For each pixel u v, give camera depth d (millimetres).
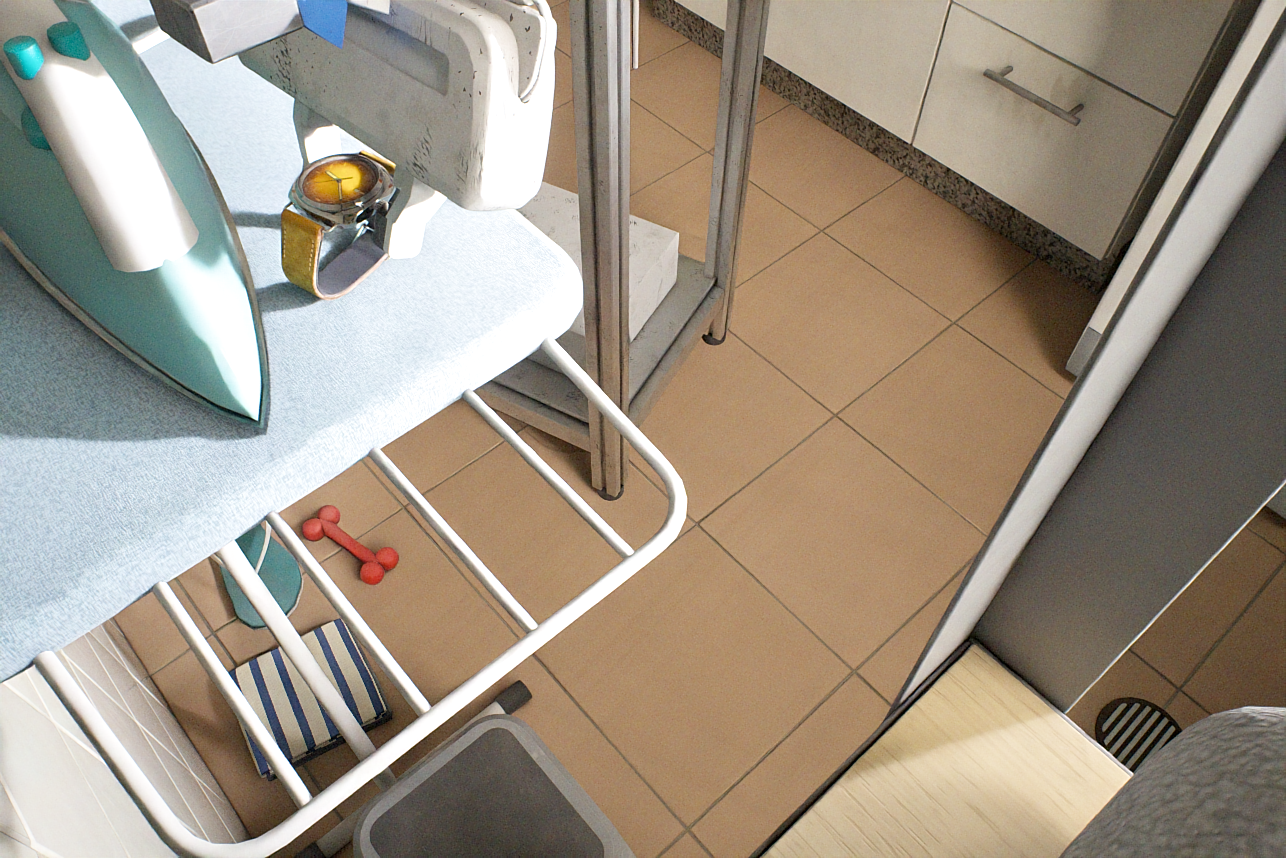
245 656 1313
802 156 1954
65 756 603
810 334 1672
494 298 495
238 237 508
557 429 1391
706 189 1890
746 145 1349
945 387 1608
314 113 479
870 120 1915
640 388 1418
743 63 1229
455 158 400
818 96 1986
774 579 1394
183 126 562
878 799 284
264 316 485
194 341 419
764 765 1238
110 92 383
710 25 2113
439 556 1408
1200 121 1209
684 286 1525
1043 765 291
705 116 2025
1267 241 177
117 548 407
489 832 974
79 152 378
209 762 1229
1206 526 223
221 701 1276
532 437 1535
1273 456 200
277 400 454
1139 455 226
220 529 426
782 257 1785
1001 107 1596
